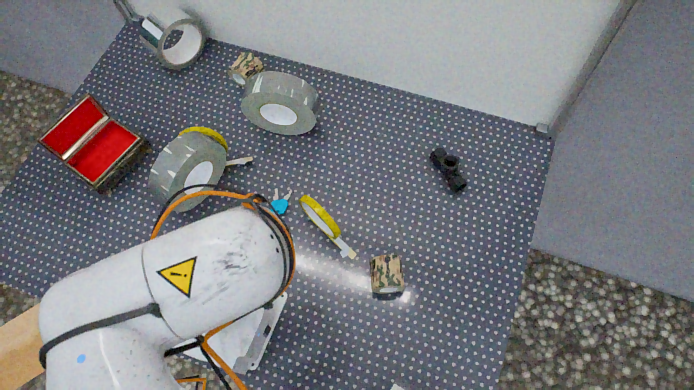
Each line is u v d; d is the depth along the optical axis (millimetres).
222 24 958
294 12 851
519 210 826
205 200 858
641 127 937
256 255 335
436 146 885
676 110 867
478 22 724
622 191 1149
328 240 817
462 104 913
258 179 872
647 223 1231
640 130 946
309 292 781
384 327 753
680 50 756
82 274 329
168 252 327
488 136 890
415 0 729
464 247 802
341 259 802
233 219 347
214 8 922
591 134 1010
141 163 896
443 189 848
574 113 974
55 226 849
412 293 774
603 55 671
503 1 675
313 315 765
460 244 805
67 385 284
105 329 303
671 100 851
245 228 342
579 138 1036
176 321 323
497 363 724
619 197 1175
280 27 902
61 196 873
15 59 1877
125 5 1007
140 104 953
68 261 820
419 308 763
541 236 1526
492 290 771
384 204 841
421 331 748
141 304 315
